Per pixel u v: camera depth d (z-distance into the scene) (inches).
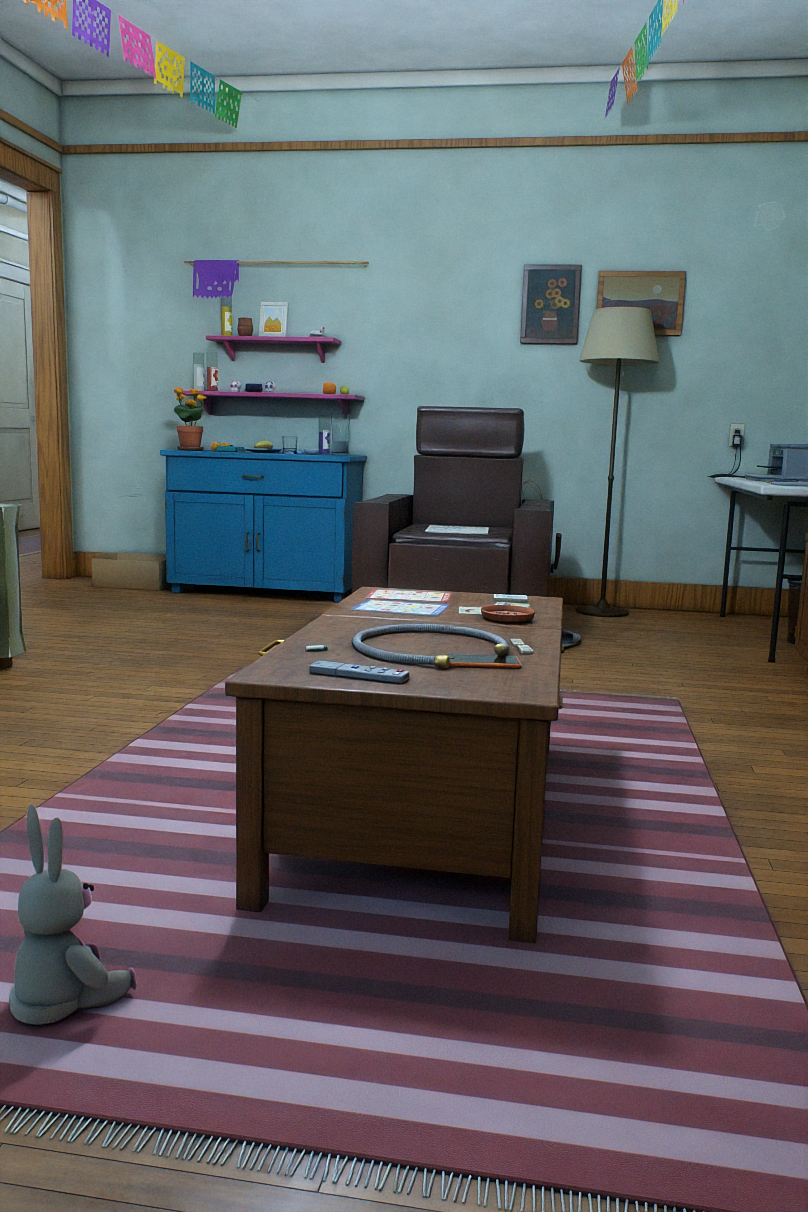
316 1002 58.17
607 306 193.00
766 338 189.80
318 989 59.54
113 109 203.17
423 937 66.09
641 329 180.81
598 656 155.71
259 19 169.81
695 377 193.21
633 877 76.24
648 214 189.46
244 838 68.04
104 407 214.82
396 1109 49.18
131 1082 50.61
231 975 60.78
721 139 184.35
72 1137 46.92
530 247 194.14
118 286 209.54
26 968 54.62
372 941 65.36
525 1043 54.86
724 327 190.72
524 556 157.17
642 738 112.28
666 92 185.24
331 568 195.70
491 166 192.73
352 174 197.41
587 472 199.89
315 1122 48.08
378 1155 46.02
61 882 54.79
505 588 157.98
